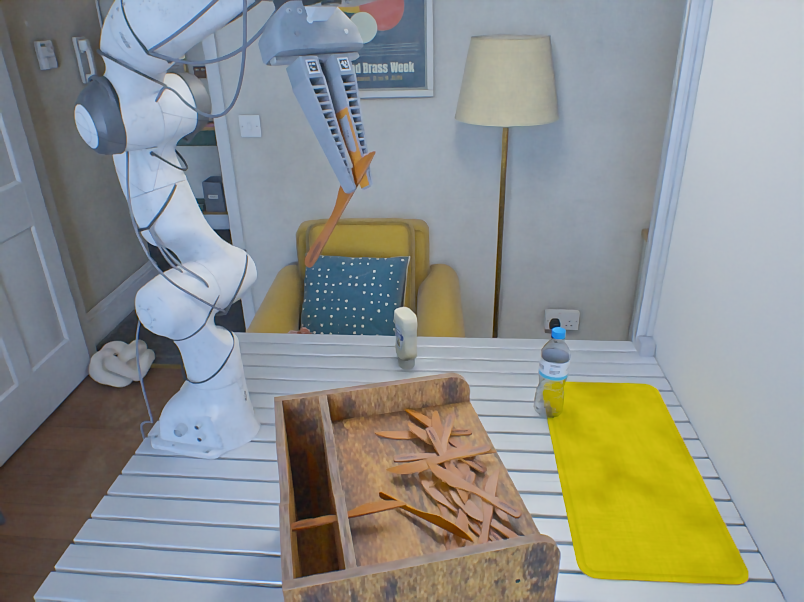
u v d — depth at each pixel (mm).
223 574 958
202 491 1125
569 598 904
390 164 2440
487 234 2534
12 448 2468
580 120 2296
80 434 2589
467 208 2492
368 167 649
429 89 2274
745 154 1044
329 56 639
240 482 1144
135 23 810
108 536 1032
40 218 2628
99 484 2313
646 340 1506
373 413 976
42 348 2658
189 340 1101
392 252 2305
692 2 1188
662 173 1353
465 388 992
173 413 1218
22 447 2519
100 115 900
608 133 2307
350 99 639
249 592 928
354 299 2138
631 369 1456
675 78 1277
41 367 2647
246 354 1574
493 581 689
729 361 1094
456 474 819
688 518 1032
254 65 2316
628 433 1239
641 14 2116
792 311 890
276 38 586
